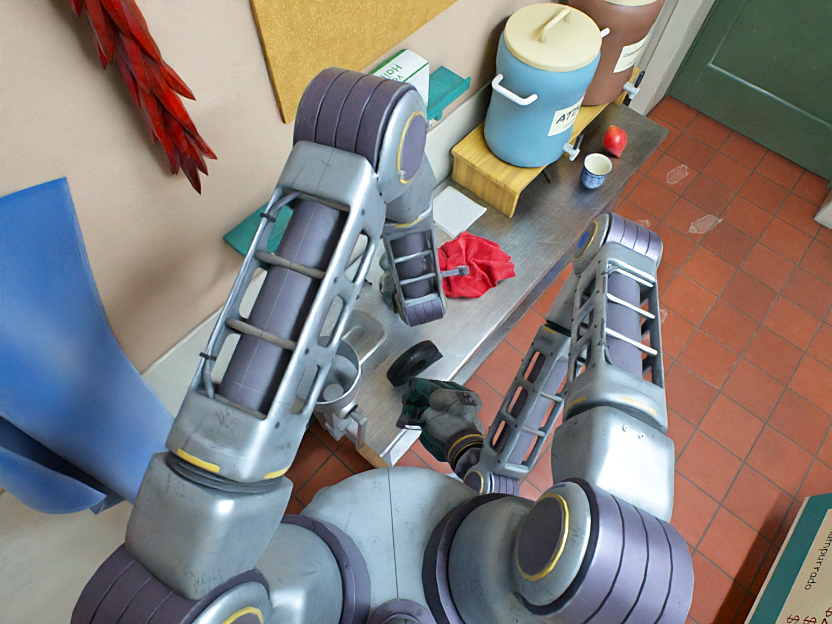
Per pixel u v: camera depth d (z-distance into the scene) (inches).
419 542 26.23
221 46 28.60
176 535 16.52
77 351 31.22
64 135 24.94
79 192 27.31
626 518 18.28
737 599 70.97
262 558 21.75
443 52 46.12
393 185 19.59
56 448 30.14
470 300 54.93
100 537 51.01
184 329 41.33
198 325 42.45
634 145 65.59
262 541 18.37
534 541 19.23
